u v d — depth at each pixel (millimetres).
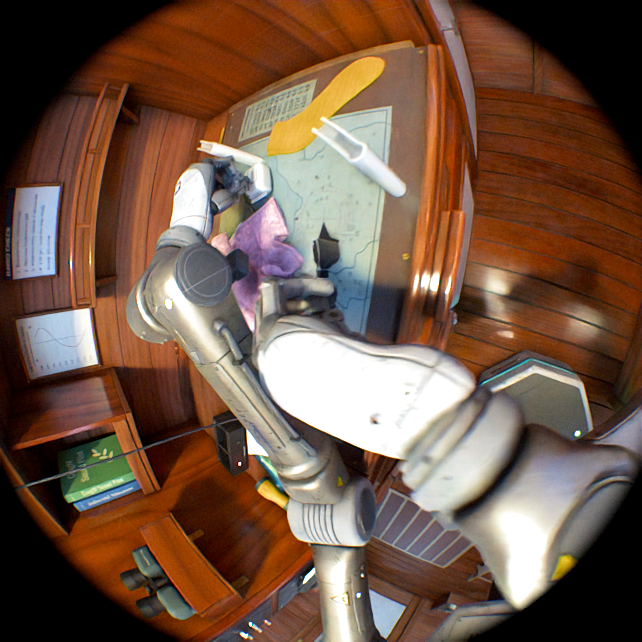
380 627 916
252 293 335
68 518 232
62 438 371
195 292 156
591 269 579
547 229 682
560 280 682
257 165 349
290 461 223
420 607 1062
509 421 68
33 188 218
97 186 307
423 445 83
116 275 462
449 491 66
